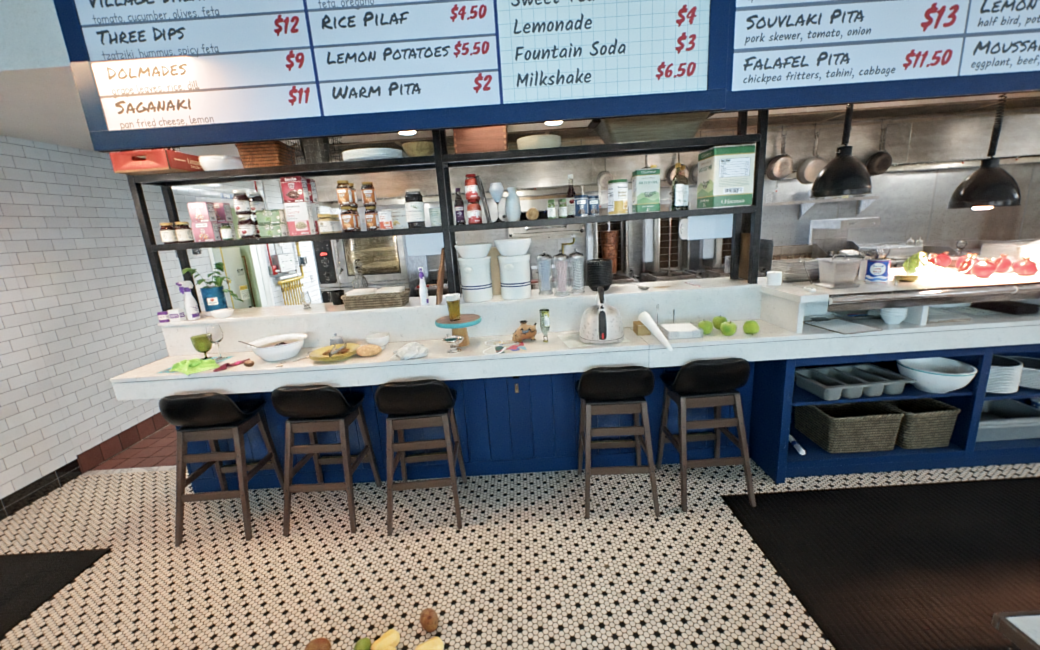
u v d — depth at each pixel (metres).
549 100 1.676
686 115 2.292
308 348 2.561
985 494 2.224
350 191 2.445
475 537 2.163
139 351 3.542
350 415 2.360
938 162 5.093
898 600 1.668
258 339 2.448
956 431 2.445
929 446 2.437
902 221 5.368
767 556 1.919
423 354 2.228
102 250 3.281
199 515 2.483
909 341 2.200
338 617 1.760
